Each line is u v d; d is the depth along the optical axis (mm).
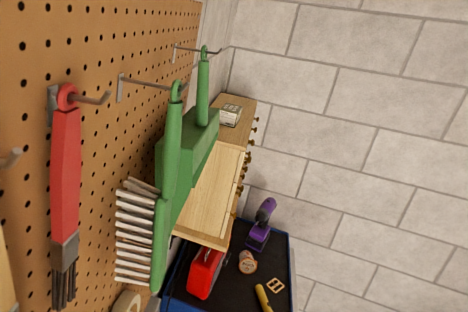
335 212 1500
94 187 361
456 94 1207
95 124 327
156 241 388
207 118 548
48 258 301
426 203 1358
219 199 945
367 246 1500
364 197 1435
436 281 1446
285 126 1454
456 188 1304
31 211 257
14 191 231
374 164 1378
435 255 1412
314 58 1327
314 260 1613
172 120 339
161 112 548
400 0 1174
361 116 1336
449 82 1202
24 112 222
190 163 457
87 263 395
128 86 385
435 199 1342
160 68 485
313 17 1282
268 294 1186
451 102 1220
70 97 238
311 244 1592
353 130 1363
